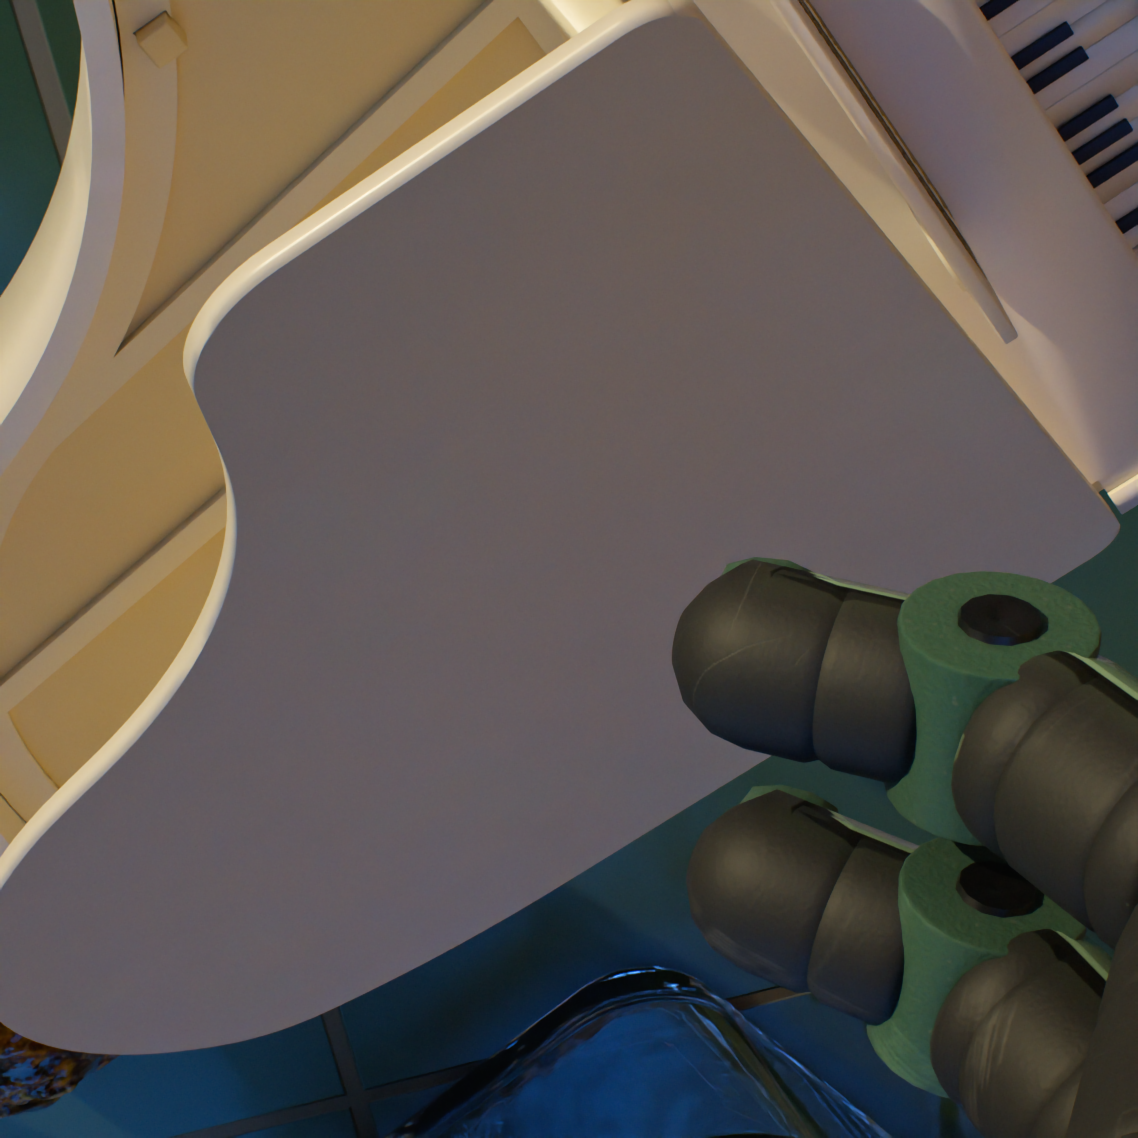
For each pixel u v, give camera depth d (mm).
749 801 205
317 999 322
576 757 298
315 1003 323
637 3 202
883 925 198
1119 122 304
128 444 293
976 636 193
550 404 238
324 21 273
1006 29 297
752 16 272
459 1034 445
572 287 225
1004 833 188
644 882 435
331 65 275
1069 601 197
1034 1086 188
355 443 231
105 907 280
